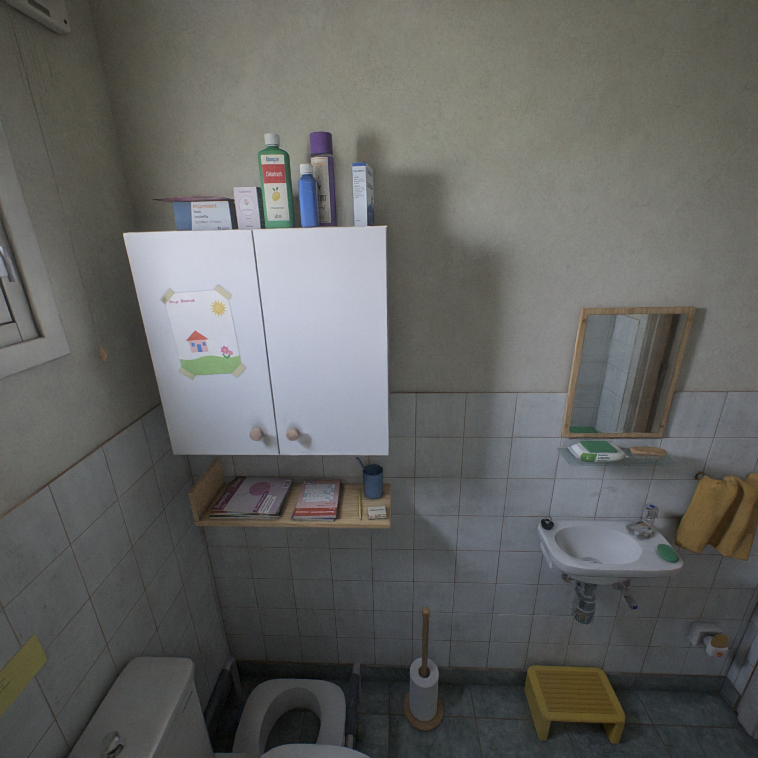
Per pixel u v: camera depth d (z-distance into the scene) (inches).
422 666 56.53
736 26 33.64
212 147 38.73
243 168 39.25
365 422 38.36
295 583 57.79
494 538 53.26
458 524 52.76
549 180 38.34
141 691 35.70
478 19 34.29
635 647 59.05
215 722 57.73
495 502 51.23
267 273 33.84
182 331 35.96
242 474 51.58
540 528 50.26
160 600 44.91
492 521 52.30
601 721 53.54
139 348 41.95
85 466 34.12
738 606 55.36
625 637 58.44
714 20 33.57
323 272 33.59
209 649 56.66
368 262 33.13
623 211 38.98
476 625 59.02
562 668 59.96
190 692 37.52
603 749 54.85
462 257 41.20
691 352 43.53
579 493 50.16
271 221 35.98
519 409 46.53
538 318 43.03
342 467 50.48
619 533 49.42
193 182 39.91
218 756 42.59
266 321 35.31
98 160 36.26
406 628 59.92
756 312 41.73
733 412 45.40
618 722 53.42
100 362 36.36
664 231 39.43
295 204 40.18
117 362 38.59
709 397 44.92
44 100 30.67
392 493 51.50
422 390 46.61
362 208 34.18
